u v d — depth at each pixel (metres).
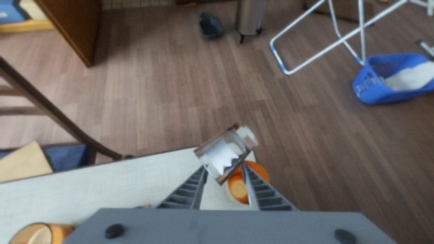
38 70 1.492
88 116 1.308
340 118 1.403
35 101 0.531
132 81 1.483
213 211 0.076
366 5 2.157
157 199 0.398
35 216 0.372
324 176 1.177
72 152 0.715
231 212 0.075
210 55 1.674
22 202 0.383
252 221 0.070
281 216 0.072
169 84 1.486
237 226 0.067
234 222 0.069
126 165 0.431
